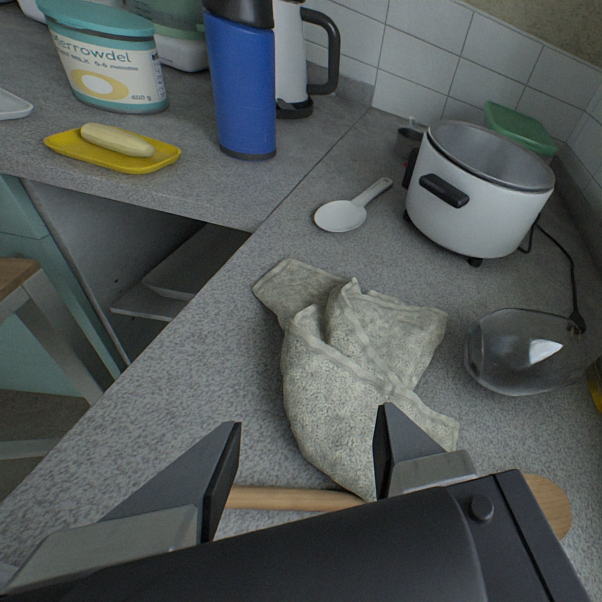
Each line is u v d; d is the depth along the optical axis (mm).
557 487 275
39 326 439
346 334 277
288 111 631
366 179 576
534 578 65
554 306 490
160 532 67
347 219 466
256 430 240
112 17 430
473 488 81
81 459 198
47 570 59
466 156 585
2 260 388
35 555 60
